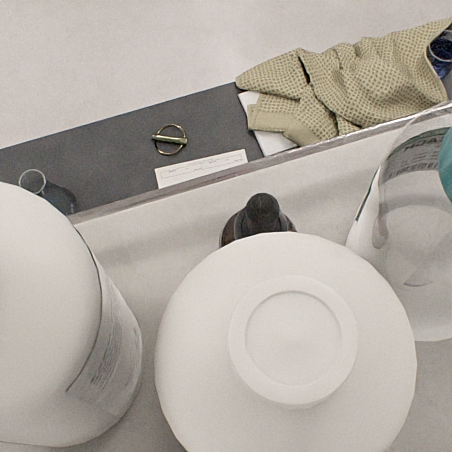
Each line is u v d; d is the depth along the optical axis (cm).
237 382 26.8
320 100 137.8
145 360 46.0
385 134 49.4
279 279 25.2
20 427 30.7
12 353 27.8
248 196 48.5
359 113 133.7
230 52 243.3
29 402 28.5
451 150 30.3
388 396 27.6
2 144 236.4
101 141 139.7
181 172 137.9
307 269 28.4
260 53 243.1
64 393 30.3
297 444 26.9
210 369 27.3
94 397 35.0
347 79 135.0
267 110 139.1
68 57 243.6
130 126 140.4
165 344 28.6
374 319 28.1
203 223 48.1
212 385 27.3
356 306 28.0
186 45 244.1
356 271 28.9
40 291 28.4
